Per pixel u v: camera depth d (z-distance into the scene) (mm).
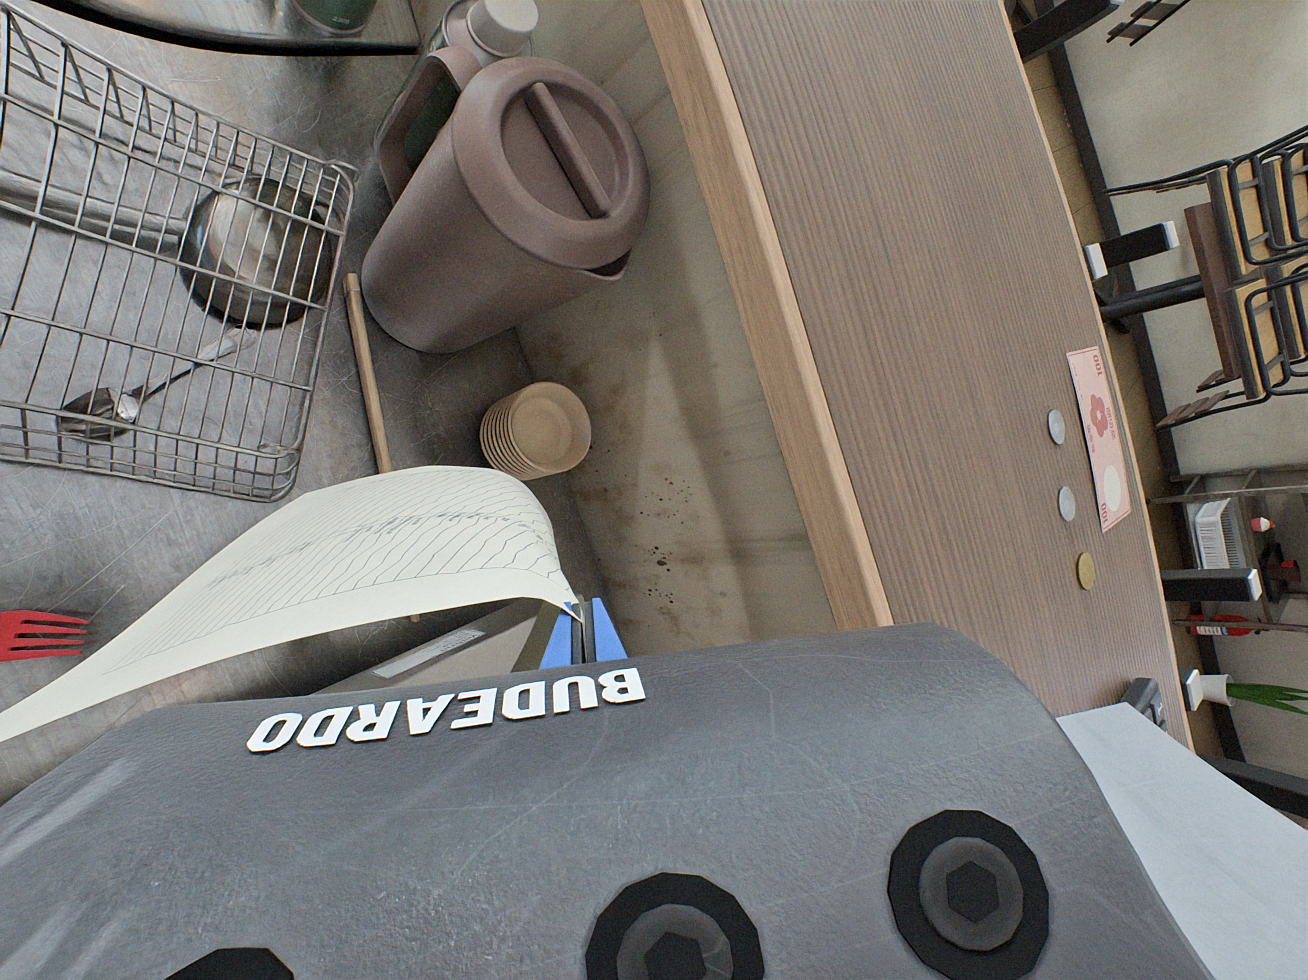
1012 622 446
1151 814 59
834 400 366
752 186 346
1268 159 3070
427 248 432
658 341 492
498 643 455
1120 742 69
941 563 406
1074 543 512
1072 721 73
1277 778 874
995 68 537
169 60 481
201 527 465
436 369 579
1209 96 3139
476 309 471
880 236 406
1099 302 3382
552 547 248
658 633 614
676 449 515
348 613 173
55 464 406
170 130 475
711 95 343
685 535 539
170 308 465
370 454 540
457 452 581
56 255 432
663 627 604
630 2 414
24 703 221
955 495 423
